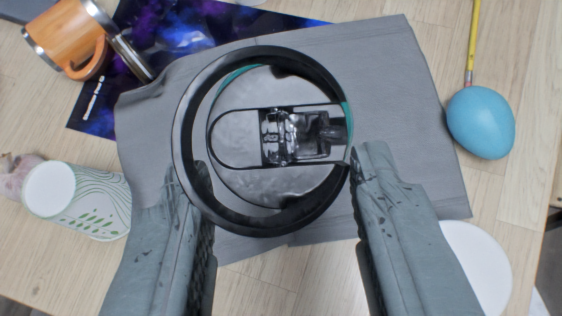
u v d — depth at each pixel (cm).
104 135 50.5
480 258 35.5
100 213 41.2
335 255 43.7
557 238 109.6
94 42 49.9
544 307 57.7
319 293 42.9
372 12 50.5
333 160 14.4
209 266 12.4
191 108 11.1
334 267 43.4
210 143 14.2
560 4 47.8
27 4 54.2
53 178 38.3
